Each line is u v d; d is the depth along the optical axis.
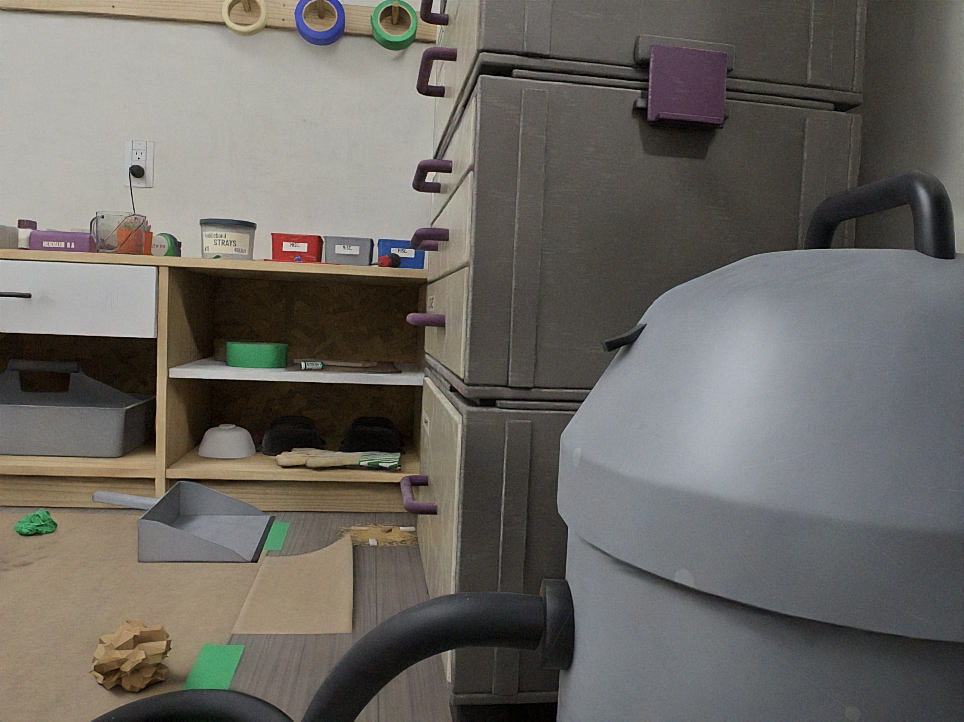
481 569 0.662
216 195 1.812
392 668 0.435
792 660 0.298
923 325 0.306
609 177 0.653
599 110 0.647
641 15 0.646
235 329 1.825
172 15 1.748
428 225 1.890
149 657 0.749
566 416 0.663
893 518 0.273
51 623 0.908
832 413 0.301
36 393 1.567
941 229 0.350
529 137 0.636
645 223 0.660
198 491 1.411
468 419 0.650
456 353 0.697
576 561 0.416
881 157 0.819
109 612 0.952
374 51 1.840
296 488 1.483
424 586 1.111
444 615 0.424
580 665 0.403
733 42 0.660
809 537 0.286
